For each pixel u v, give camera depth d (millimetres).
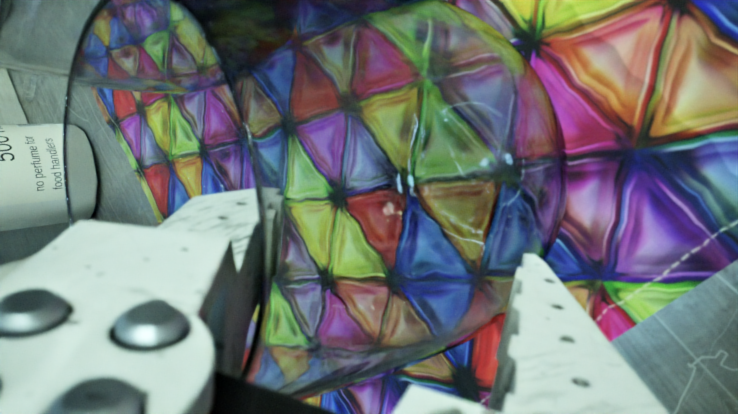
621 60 139
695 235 132
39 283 51
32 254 411
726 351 132
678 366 140
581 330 78
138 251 59
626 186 142
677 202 134
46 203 359
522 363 67
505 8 158
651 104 135
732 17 122
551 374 65
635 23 135
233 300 72
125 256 57
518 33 156
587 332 77
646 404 62
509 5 157
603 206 147
